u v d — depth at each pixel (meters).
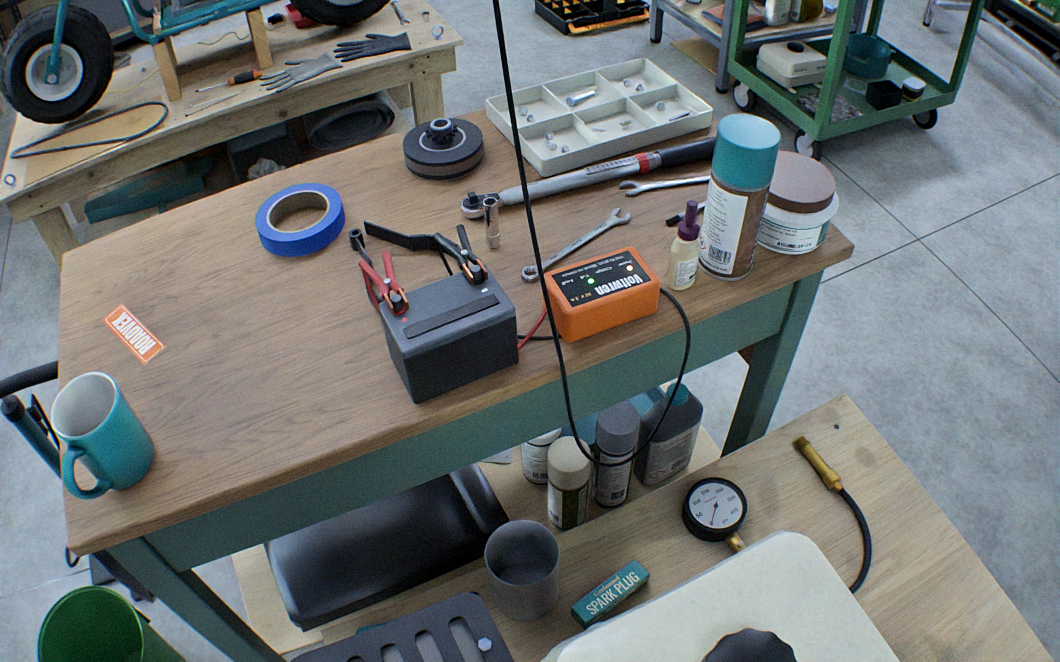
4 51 1.526
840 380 1.715
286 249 0.849
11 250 2.127
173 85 1.807
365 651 0.432
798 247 0.834
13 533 1.412
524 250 0.856
